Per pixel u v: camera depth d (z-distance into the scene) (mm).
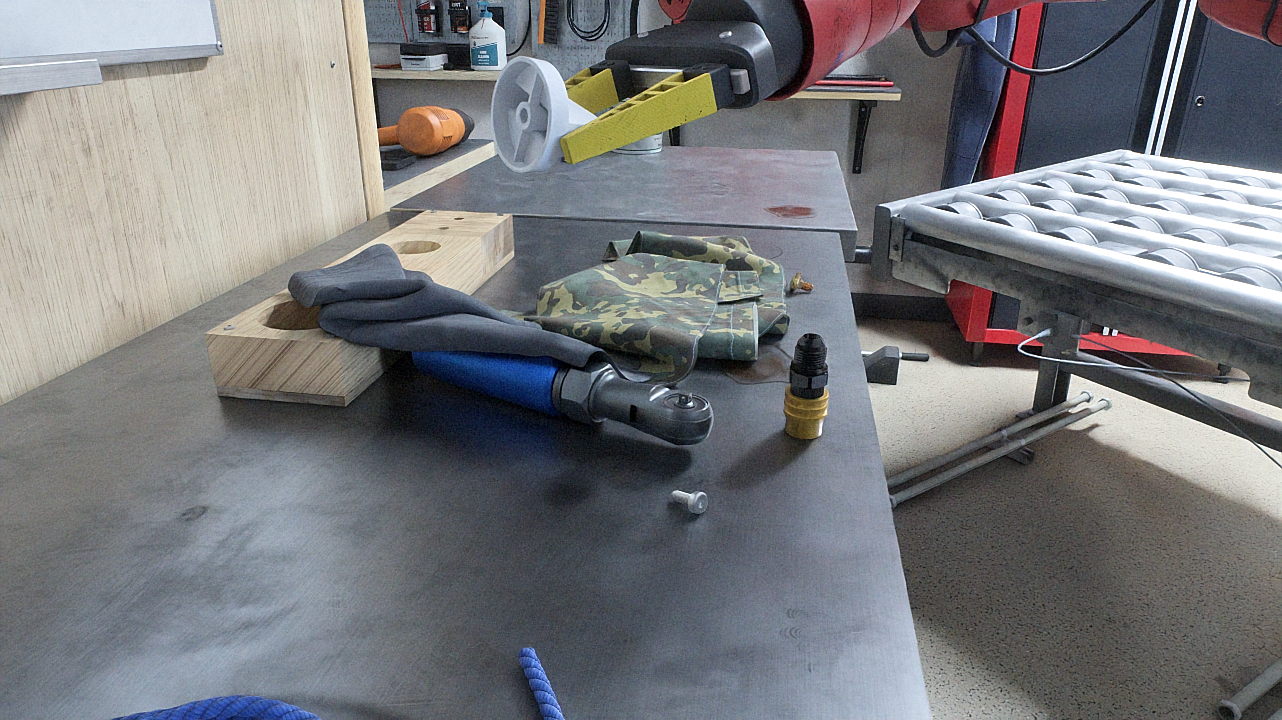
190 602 373
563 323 637
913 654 346
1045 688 1545
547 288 706
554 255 891
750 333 625
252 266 831
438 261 708
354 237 954
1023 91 2551
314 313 624
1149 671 1586
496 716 315
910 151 3115
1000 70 2552
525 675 330
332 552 408
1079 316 1524
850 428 531
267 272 829
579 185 1236
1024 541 1969
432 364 565
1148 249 1558
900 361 2962
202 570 394
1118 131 2550
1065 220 1694
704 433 486
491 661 341
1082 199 1824
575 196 1165
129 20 636
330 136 956
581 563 401
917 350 3057
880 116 3087
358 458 492
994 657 1617
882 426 2503
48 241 597
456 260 727
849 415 548
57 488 460
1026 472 2261
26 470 477
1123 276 1446
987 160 2745
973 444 2294
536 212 1074
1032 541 1969
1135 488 2190
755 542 418
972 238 1691
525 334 518
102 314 649
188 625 359
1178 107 2519
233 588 382
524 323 626
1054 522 2043
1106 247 1574
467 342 526
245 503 447
